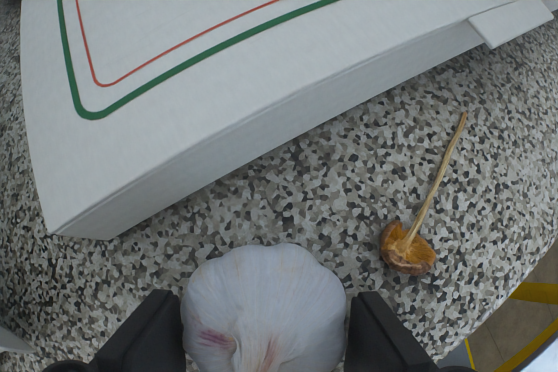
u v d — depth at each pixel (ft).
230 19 0.284
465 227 0.363
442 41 0.312
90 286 0.379
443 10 0.276
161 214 0.394
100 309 0.371
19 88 0.470
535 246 0.346
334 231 0.376
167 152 0.258
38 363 0.353
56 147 0.269
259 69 0.269
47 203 0.256
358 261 0.366
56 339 0.362
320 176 0.392
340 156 0.396
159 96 0.271
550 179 0.365
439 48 0.329
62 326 0.367
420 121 0.399
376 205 0.379
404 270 0.333
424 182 0.381
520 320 2.844
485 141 0.386
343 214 0.379
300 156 0.399
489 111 0.396
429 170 0.384
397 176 0.385
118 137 0.265
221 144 0.287
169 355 0.242
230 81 0.269
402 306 0.349
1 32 0.526
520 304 2.893
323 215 0.381
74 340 0.361
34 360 0.355
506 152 0.380
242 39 0.277
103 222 0.301
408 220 0.372
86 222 0.277
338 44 0.271
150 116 0.267
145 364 0.189
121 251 0.387
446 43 0.323
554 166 0.368
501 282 0.341
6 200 0.418
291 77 0.265
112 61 0.286
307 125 0.357
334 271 0.365
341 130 0.403
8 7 0.550
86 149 0.265
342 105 0.353
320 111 0.337
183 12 0.293
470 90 0.405
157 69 0.278
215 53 0.277
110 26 0.298
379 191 0.382
